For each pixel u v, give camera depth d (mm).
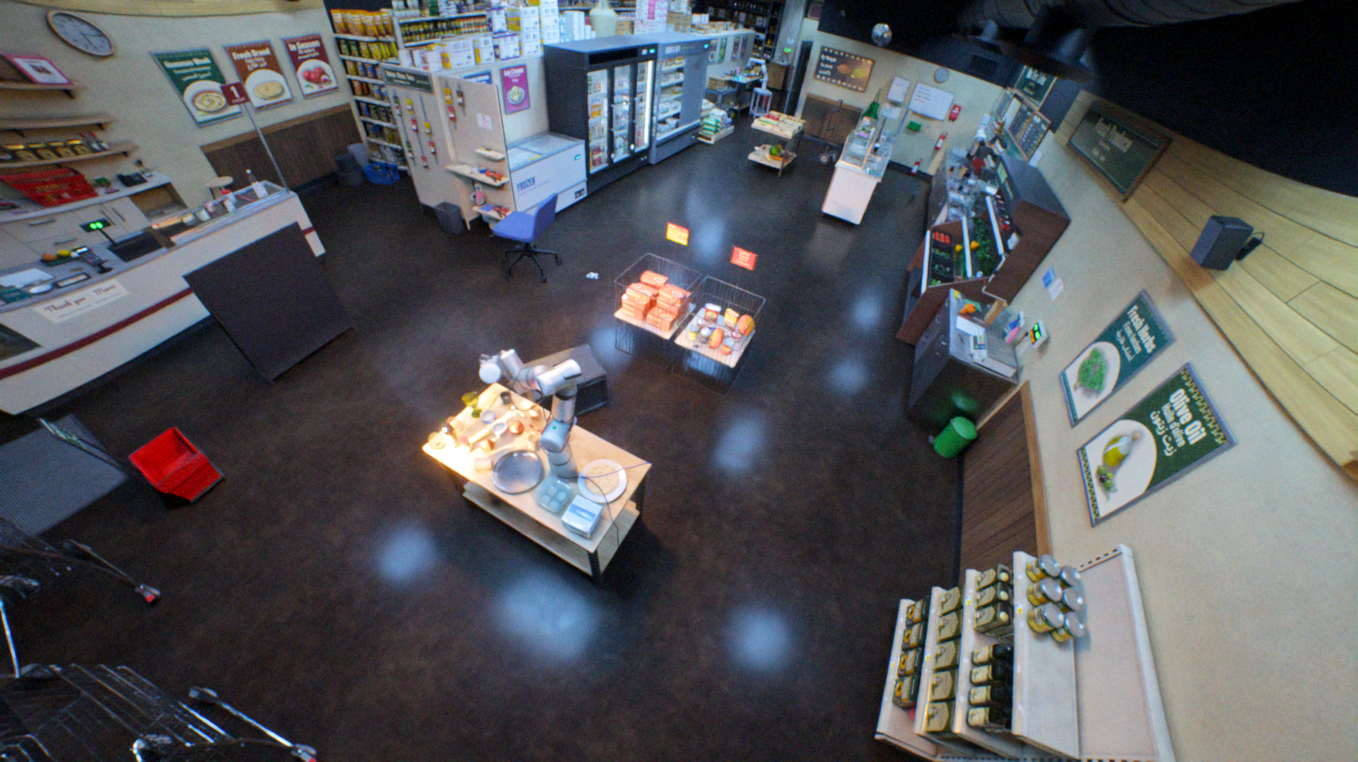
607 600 2621
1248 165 1626
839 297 5317
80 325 2756
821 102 9506
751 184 7442
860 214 6605
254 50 4257
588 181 6104
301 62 4764
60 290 2602
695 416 3718
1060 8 1262
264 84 4516
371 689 2083
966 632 1955
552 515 2148
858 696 2405
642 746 2122
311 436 3049
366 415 3254
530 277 4744
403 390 3472
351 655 2172
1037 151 4649
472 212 5189
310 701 1980
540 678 2275
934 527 3271
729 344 3449
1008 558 2455
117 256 2944
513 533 2819
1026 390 3069
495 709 2135
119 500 2444
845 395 4143
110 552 2231
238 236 3576
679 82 7887
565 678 2295
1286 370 1210
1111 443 1996
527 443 2411
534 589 2600
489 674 2246
